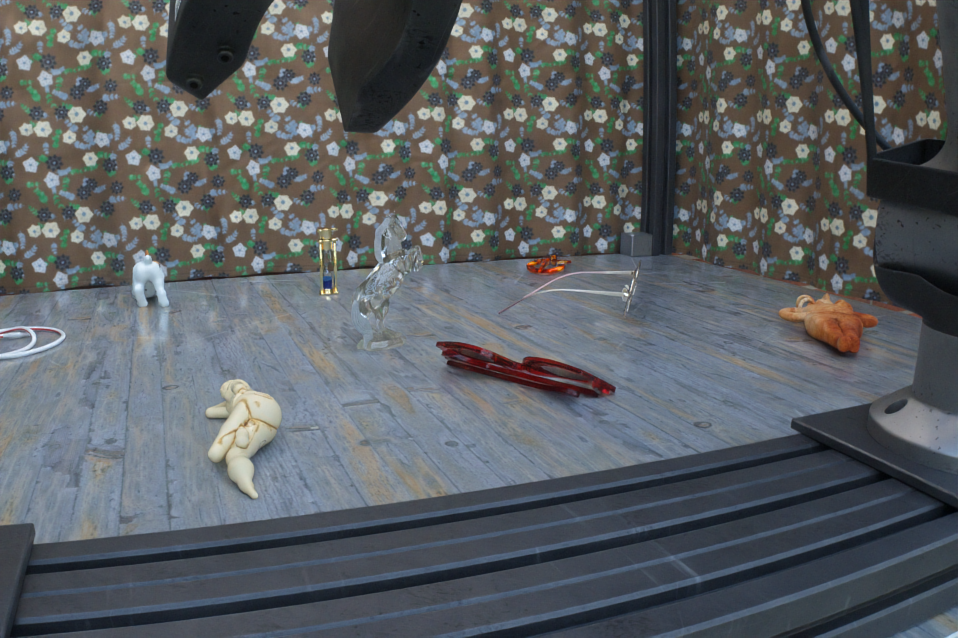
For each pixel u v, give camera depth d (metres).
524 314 0.835
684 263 1.151
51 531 0.381
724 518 0.299
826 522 0.279
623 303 0.878
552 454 0.463
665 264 1.144
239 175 1.101
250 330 0.799
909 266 0.327
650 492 0.318
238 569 0.272
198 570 0.271
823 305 0.731
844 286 0.896
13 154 1.007
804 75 0.925
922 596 0.258
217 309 0.905
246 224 1.122
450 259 1.204
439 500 0.322
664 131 1.192
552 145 1.199
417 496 0.415
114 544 0.290
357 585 0.264
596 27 1.177
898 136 0.794
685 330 0.747
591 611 0.241
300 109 1.089
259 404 0.481
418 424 0.522
